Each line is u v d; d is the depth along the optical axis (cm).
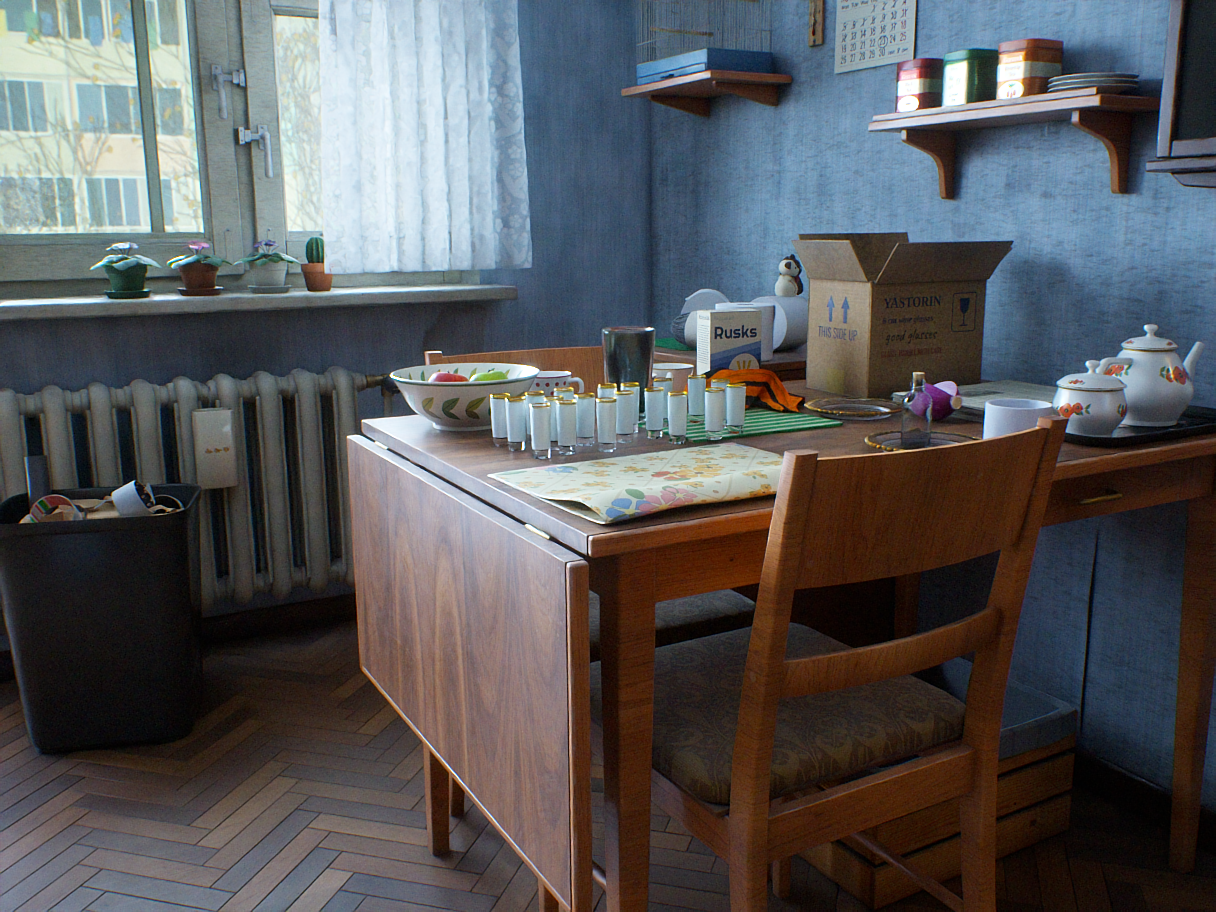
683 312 255.9
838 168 254.6
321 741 232.6
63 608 220.5
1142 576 196.3
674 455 147.5
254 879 183.5
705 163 301.2
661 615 168.9
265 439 269.2
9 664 264.7
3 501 244.9
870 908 174.2
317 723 241.0
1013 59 194.1
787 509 104.6
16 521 236.0
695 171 305.8
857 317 194.6
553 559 112.9
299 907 175.9
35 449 260.5
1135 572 197.5
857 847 174.9
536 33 301.6
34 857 190.5
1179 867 183.4
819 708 136.4
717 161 296.2
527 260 288.7
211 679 264.9
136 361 267.7
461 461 146.5
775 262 278.8
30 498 234.9
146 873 185.5
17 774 219.5
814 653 153.7
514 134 303.7
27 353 256.2
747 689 113.6
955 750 134.0
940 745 140.7
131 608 223.4
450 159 279.1
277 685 261.1
